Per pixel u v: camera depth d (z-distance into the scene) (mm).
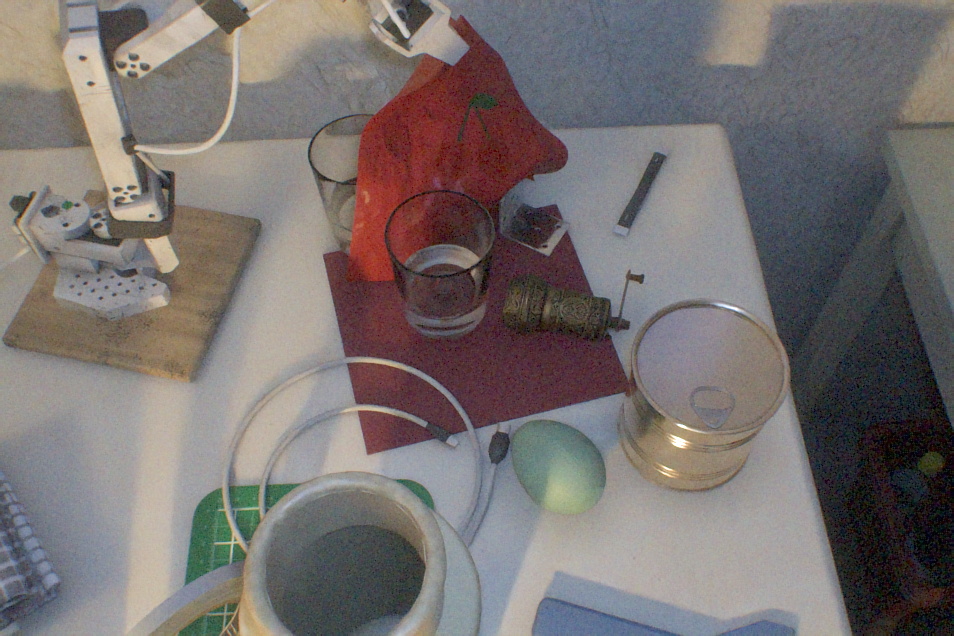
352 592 574
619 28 930
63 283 776
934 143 1037
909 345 1477
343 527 490
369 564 544
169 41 588
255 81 969
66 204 744
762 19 928
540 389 745
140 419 738
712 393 629
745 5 913
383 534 502
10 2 876
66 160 884
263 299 797
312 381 754
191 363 751
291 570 483
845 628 648
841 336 1293
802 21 932
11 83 958
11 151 893
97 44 579
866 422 1676
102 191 863
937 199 995
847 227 1216
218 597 555
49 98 977
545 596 660
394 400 741
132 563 676
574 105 1015
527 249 819
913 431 1427
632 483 704
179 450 723
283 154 885
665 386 632
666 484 697
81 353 757
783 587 661
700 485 689
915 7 923
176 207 838
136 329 769
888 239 1110
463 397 742
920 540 1352
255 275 811
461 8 902
